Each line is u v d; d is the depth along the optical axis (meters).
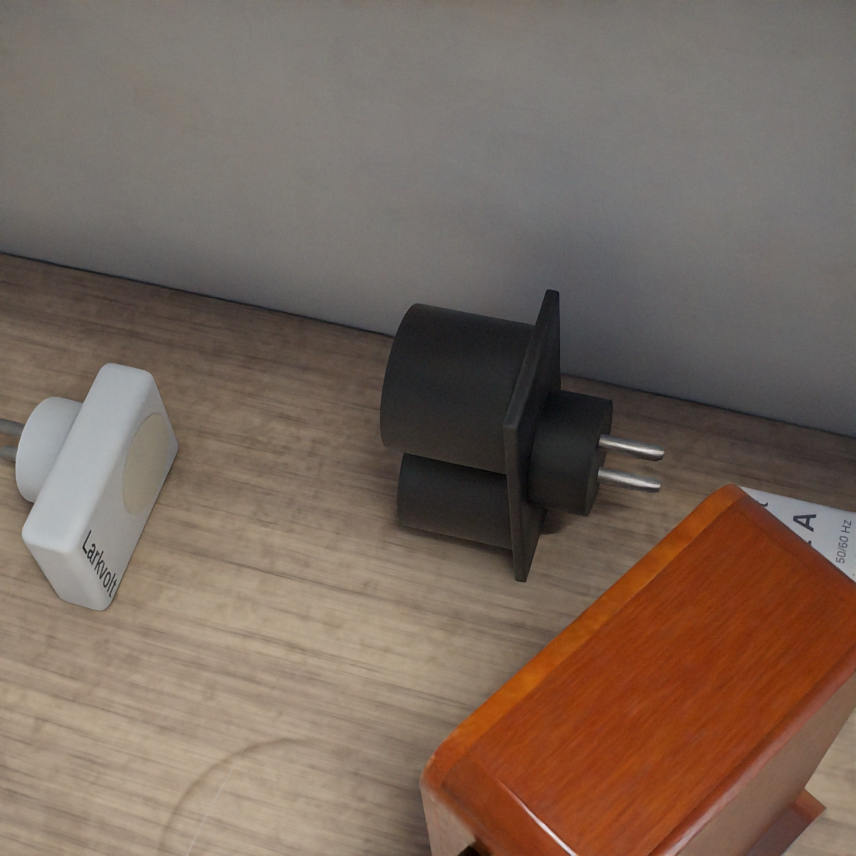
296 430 0.491
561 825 0.261
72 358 0.512
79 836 0.418
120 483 0.442
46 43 0.429
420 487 0.436
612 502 0.471
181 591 0.460
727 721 0.270
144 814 0.421
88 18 0.414
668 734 0.270
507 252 0.452
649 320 0.460
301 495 0.477
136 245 0.511
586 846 0.259
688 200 0.407
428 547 0.465
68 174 0.485
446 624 0.450
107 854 0.414
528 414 0.391
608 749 0.269
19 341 0.517
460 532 0.443
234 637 0.451
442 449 0.402
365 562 0.463
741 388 0.477
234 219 0.480
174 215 0.488
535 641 0.446
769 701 0.272
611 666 0.278
